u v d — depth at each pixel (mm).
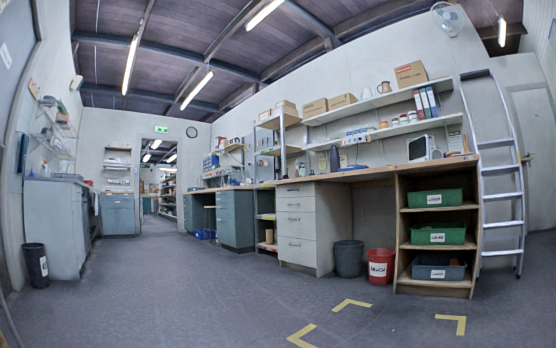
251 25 1906
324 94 2549
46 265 883
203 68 3433
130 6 1621
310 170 2699
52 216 1078
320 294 1408
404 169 1182
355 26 2219
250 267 2141
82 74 2567
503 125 1022
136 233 3657
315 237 1769
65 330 509
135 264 1927
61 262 1070
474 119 1249
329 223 1915
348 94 2034
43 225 997
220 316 1109
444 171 1201
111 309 921
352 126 2253
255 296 1426
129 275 1579
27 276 724
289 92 3032
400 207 1301
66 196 1200
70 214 1212
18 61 479
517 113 1473
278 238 2117
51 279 950
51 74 1138
